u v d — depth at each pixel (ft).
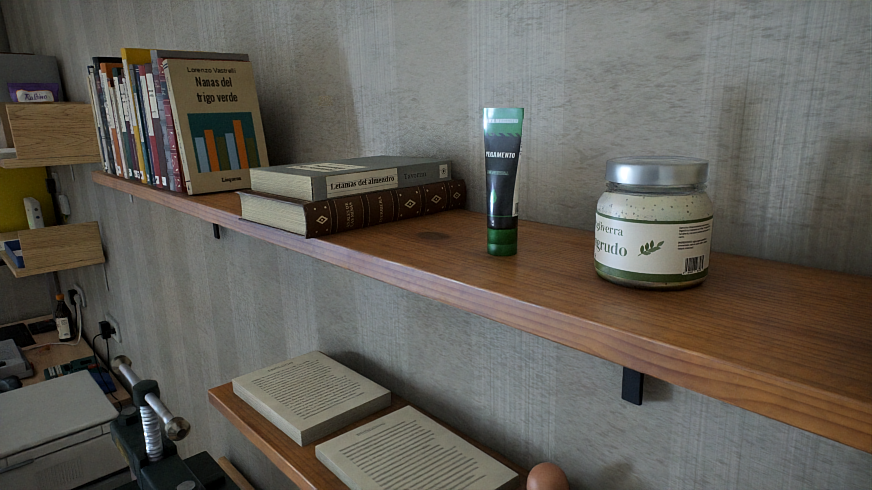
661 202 1.189
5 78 6.826
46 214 9.204
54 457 5.665
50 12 7.083
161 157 2.956
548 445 2.188
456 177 2.298
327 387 2.769
